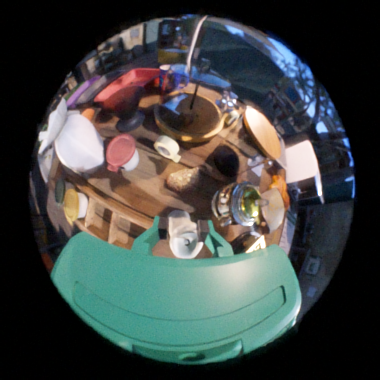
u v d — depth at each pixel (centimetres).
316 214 103.7
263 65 53.8
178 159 23.4
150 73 23.1
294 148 30.6
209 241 8.7
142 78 24.6
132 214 18.5
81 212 12.1
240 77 107.6
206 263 5.2
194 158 24.5
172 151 18.9
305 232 106.7
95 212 16.2
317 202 114.4
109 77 18.7
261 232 26.8
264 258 5.2
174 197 22.2
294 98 70.3
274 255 5.2
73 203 10.1
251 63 64.1
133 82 22.4
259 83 98.0
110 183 18.9
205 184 24.2
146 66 131.9
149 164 21.8
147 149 22.2
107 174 18.9
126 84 22.5
